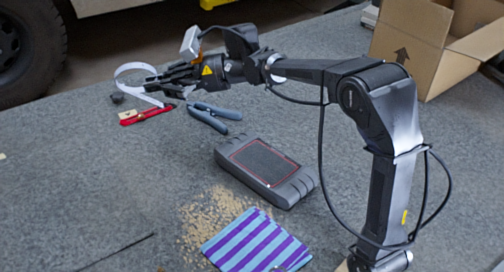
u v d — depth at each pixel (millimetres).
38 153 1057
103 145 1099
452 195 1038
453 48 1197
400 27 1275
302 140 1156
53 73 2430
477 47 1199
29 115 1169
